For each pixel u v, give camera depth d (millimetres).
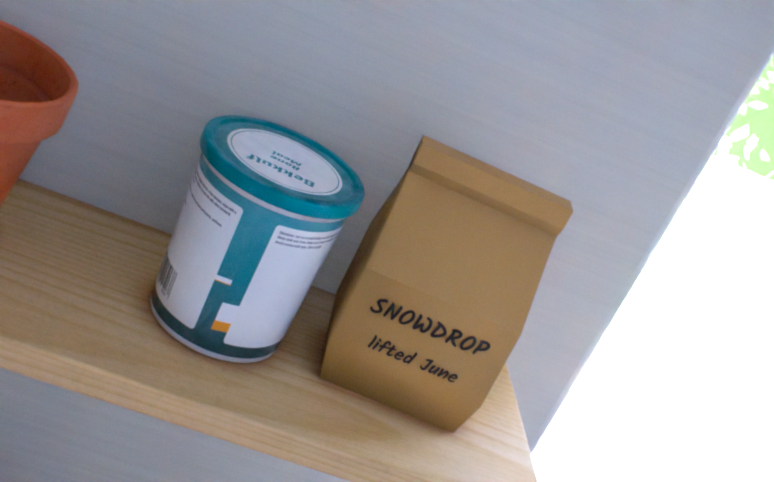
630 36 848
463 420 816
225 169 719
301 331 852
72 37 821
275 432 738
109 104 844
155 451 982
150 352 748
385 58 842
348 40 835
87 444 974
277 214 723
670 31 849
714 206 1201
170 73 837
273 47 833
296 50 835
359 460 752
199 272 750
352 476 757
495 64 850
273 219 725
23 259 775
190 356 764
